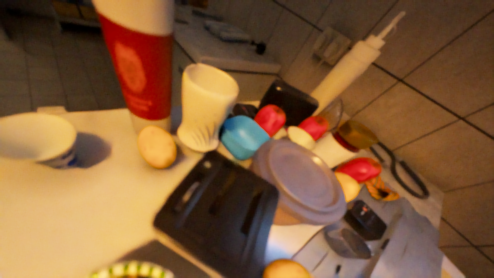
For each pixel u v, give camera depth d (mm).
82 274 137
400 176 445
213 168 146
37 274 128
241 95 765
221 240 113
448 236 518
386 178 412
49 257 136
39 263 132
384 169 438
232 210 130
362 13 495
